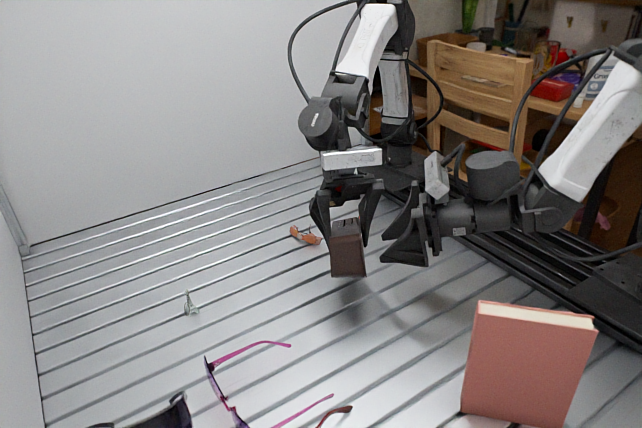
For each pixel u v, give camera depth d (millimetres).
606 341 754
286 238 1059
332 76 810
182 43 1061
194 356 774
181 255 1009
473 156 692
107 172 1092
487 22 2393
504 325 558
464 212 703
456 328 792
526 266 865
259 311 849
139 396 704
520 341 564
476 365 603
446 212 712
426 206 704
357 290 886
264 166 1322
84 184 1075
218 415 670
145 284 930
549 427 626
